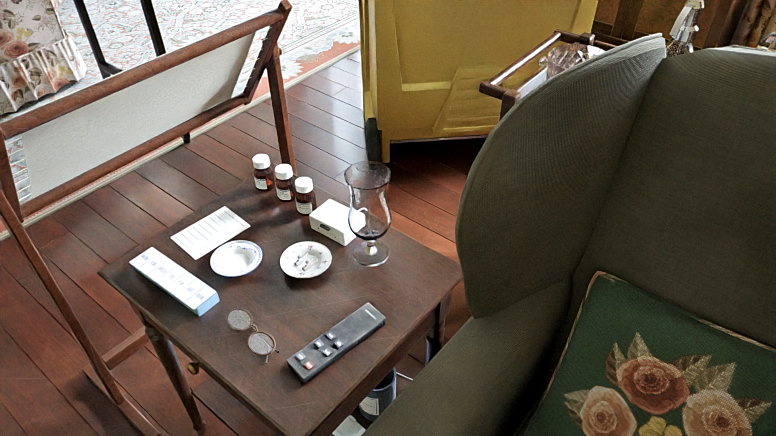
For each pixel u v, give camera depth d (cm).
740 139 74.5
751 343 82.3
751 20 288.6
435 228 207.2
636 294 89.7
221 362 92.7
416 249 111.5
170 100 129.8
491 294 91.5
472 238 78.4
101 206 218.9
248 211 120.6
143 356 167.6
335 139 250.9
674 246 85.1
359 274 106.7
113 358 144.3
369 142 222.0
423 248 111.7
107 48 320.9
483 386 89.3
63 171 122.5
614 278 92.4
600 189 89.0
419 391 88.6
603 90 75.6
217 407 134.6
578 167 81.2
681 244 84.3
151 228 209.2
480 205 75.0
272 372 91.2
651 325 86.3
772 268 77.8
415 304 101.2
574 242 93.7
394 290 103.7
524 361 95.7
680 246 84.6
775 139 72.2
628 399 86.7
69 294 185.9
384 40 194.0
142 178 231.7
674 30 102.0
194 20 348.4
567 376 93.2
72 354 168.5
